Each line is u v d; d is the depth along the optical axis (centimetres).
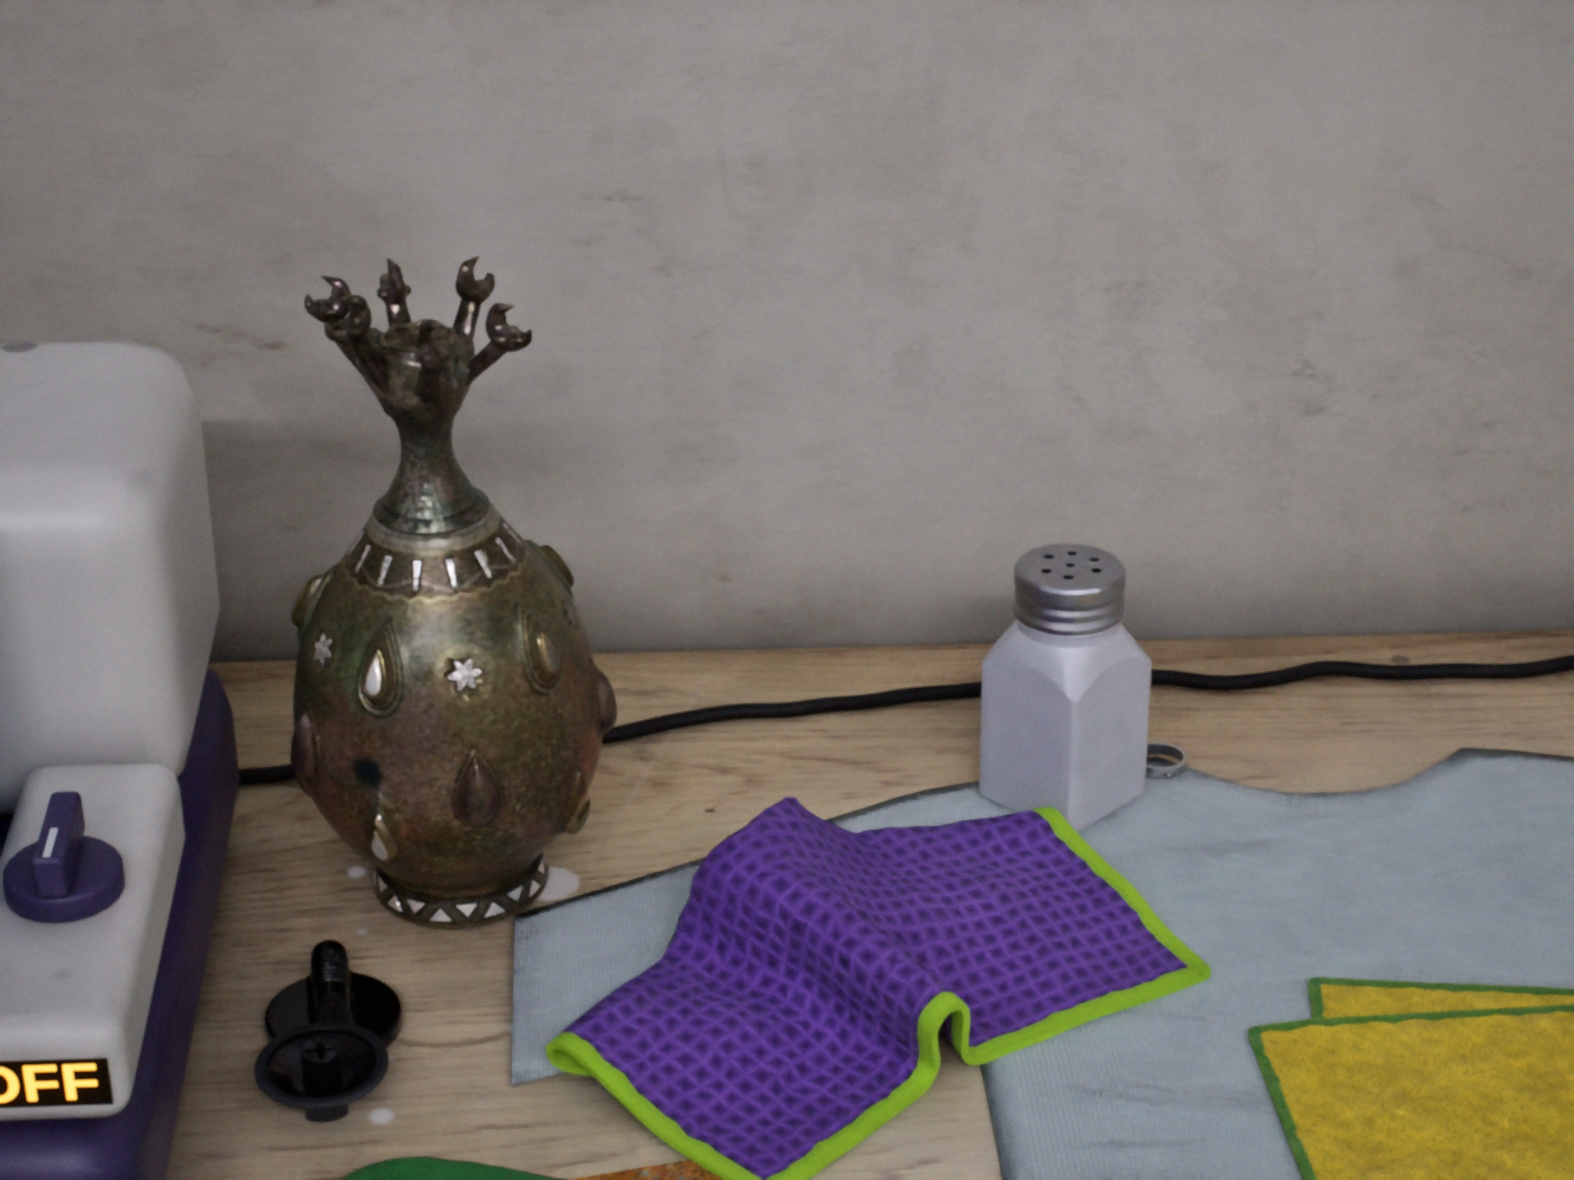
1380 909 101.1
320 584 96.3
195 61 103.9
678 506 114.0
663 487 113.6
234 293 108.4
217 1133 90.5
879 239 109.0
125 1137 80.3
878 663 116.0
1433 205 109.7
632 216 107.9
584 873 103.0
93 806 86.7
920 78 105.9
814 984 94.6
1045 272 110.1
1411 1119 90.6
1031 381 112.3
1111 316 111.2
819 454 113.3
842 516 114.7
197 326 109.0
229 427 111.1
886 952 92.2
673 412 112.0
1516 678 115.4
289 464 112.1
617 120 106.0
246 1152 89.7
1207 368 112.5
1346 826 105.4
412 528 93.7
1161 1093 92.3
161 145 105.4
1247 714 112.8
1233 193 109.0
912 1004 91.1
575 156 106.6
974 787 107.9
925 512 114.9
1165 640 117.8
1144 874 102.9
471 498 94.7
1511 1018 95.2
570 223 107.9
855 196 108.1
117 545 86.6
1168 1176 88.8
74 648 87.7
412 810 94.9
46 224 106.6
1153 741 111.0
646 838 105.0
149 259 107.5
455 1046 94.4
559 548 114.6
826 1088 92.1
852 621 117.1
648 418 112.1
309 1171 89.0
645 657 116.2
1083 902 100.1
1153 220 109.3
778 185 107.6
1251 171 108.6
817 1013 94.4
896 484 114.2
